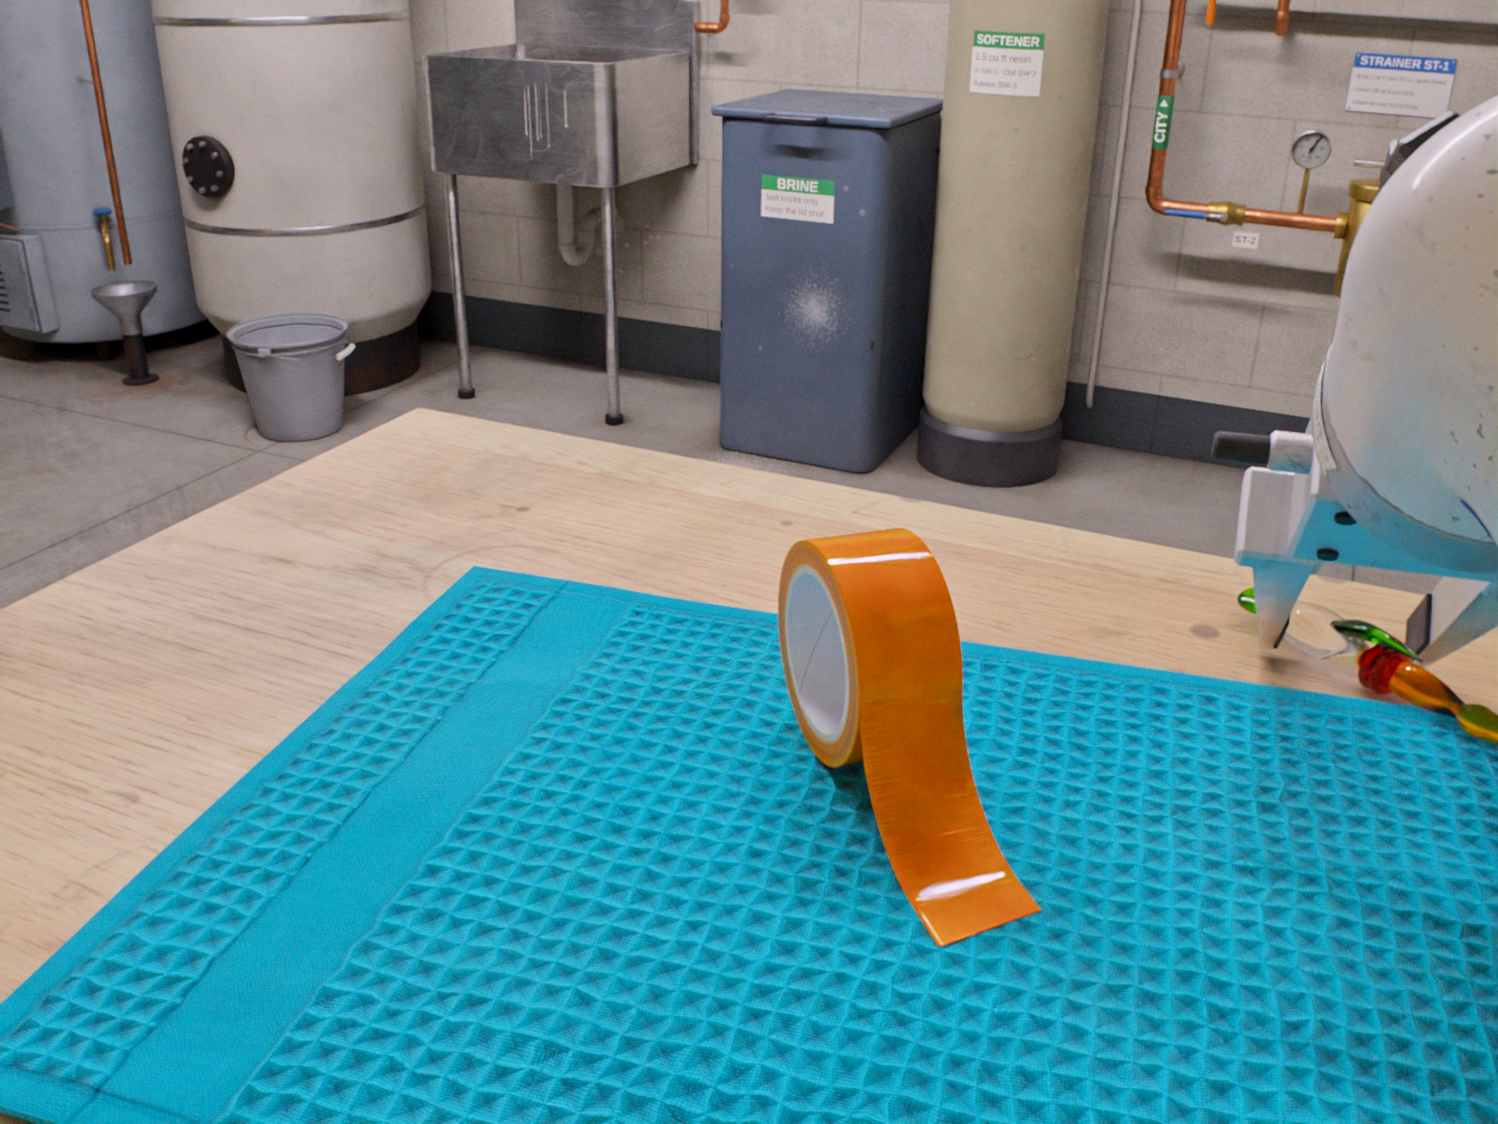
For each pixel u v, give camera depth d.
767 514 0.603
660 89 3.137
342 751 0.419
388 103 3.271
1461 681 0.474
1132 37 2.808
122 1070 0.299
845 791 0.404
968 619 0.514
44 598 0.519
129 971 0.328
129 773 0.412
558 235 3.670
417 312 3.614
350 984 0.326
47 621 0.501
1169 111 2.739
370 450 0.671
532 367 3.750
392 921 0.347
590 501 0.614
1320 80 2.716
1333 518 0.350
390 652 0.479
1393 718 0.445
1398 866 0.373
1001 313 2.811
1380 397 0.274
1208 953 0.340
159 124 3.608
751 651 0.483
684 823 0.388
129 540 2.666
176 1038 0.308
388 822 0.386
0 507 2.810
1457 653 0.493
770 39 3.191
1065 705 0.452
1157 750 0.427
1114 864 0.374
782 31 3.171
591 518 0.597
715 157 3.376
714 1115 0.291
